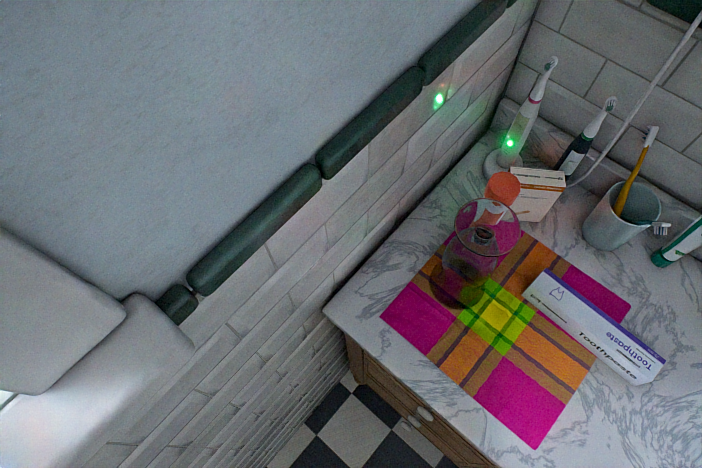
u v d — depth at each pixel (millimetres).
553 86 706
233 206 368
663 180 689
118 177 259
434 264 729
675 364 660
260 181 376
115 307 300
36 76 192
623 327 636
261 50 285
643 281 713
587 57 633
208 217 351
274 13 275
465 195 782
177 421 536
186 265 367
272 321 581
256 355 623
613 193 697
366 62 391
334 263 633
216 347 492
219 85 276
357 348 896
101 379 303
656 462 609
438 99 555
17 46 180
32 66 189
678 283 710
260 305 516
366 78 408
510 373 658
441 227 757
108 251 289
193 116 275
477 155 815
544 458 613
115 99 227
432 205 775
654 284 710
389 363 668
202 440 659
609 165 719
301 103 354
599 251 735
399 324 690
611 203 723
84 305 273
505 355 668
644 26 555
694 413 633
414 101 505
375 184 566
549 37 651
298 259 520
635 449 616
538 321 688
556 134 745
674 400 640
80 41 197
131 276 322
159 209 302
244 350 566
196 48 246
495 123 815
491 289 710
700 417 630
